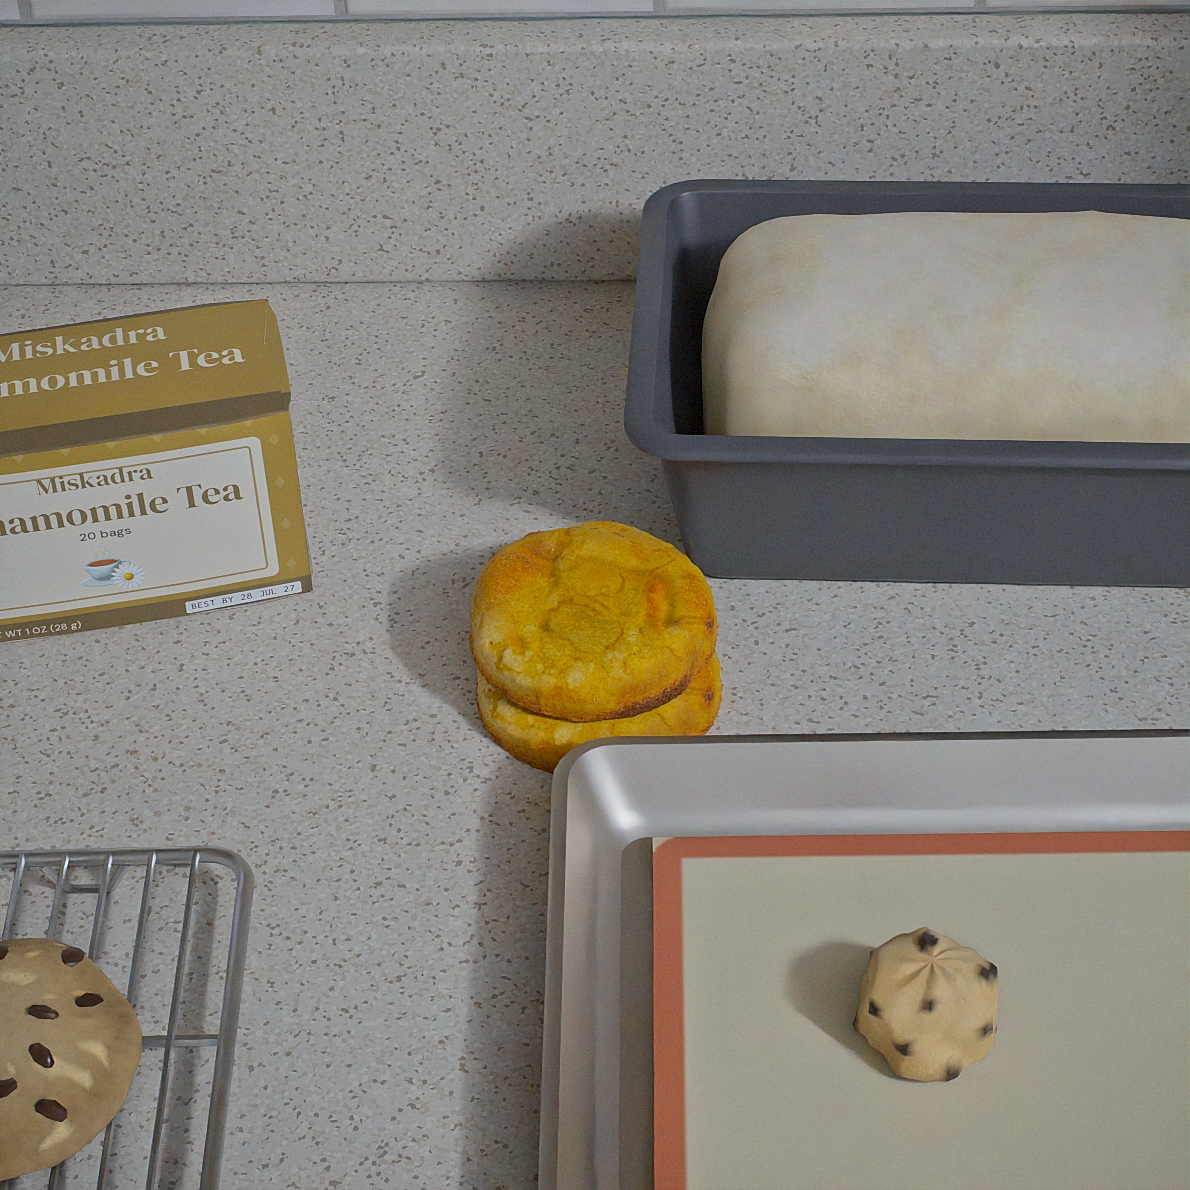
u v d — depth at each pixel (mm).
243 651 860
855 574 868
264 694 846
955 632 856
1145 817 791
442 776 817
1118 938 755
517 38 938
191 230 990
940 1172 699
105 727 837
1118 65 932
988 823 792
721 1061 728
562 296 995
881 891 771
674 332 896
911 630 857
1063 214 875
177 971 743
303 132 961
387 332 983
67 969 735
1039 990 742
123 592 861
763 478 835
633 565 832
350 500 913
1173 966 747
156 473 832
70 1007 723
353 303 996
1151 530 843
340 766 821
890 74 937
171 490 838
